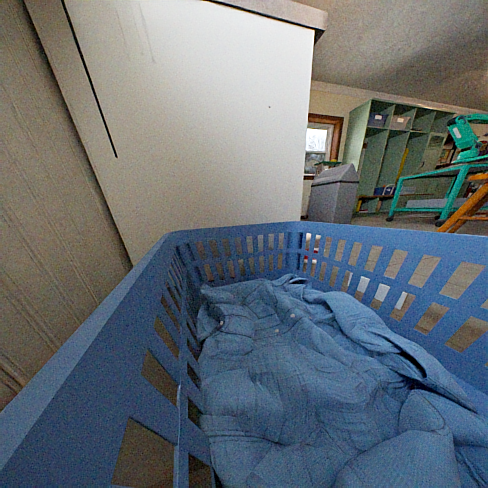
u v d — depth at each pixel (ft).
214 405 0.528
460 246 0.682
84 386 0.170
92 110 1.075
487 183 2.219
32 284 0.667
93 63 1.001
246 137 1.383
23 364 0.585
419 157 8.883
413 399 0.542
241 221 1.658
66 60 0.968
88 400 0.169
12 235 0.630
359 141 7.698
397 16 4.606
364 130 7.401
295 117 1.428
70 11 0.908
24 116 0.777
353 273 1.137
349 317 0.800
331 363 0.627
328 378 0.597
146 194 1.340
